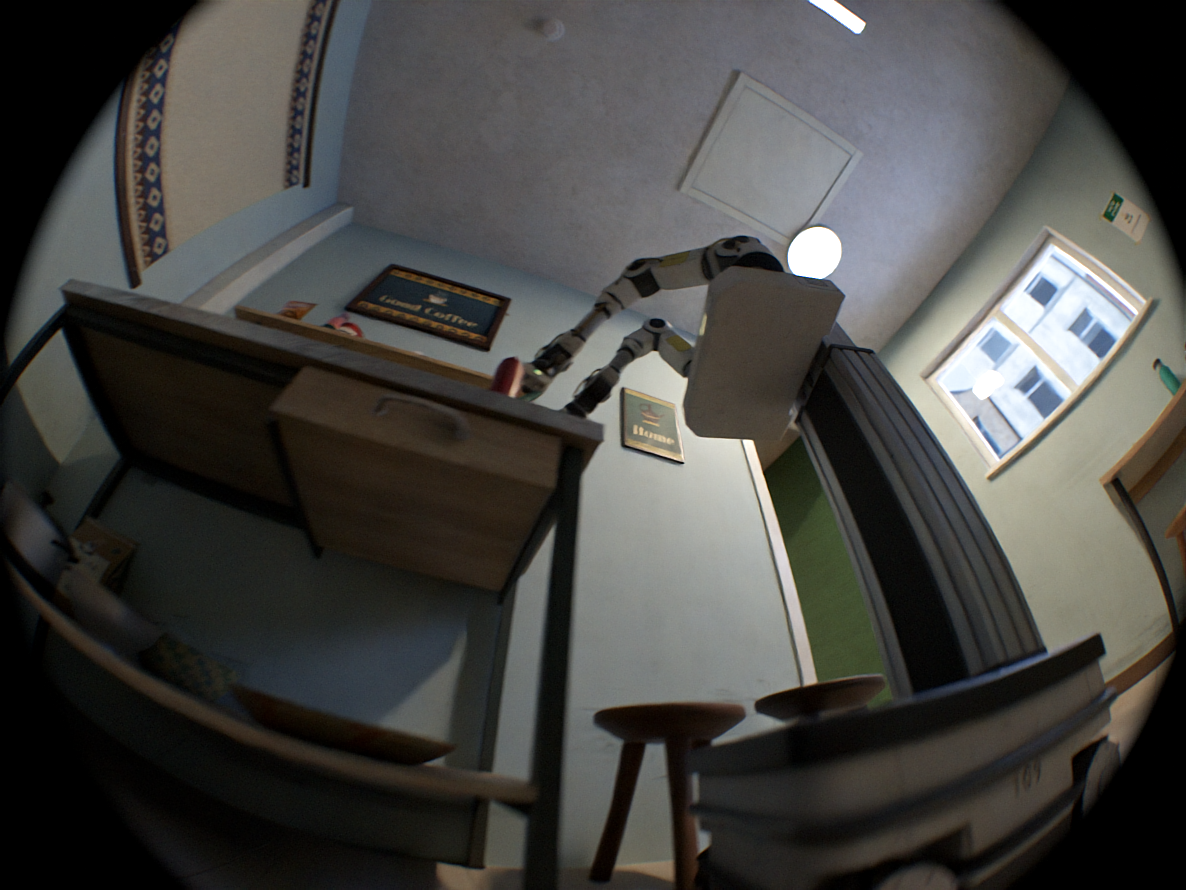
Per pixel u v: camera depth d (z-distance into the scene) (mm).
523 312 1872
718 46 1291
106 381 542
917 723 212
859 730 215
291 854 336
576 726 827
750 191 1790
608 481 1367
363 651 759
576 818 686
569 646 450
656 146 1665
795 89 1393
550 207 1903
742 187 1779
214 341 503
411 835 555
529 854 289
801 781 229
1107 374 988
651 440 1576
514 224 1968
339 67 1195
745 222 1906
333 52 1089
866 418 632
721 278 744
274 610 724
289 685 645
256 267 1255
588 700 877
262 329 524
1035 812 139
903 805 175
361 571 869
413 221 1930
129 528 634
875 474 601
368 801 568
